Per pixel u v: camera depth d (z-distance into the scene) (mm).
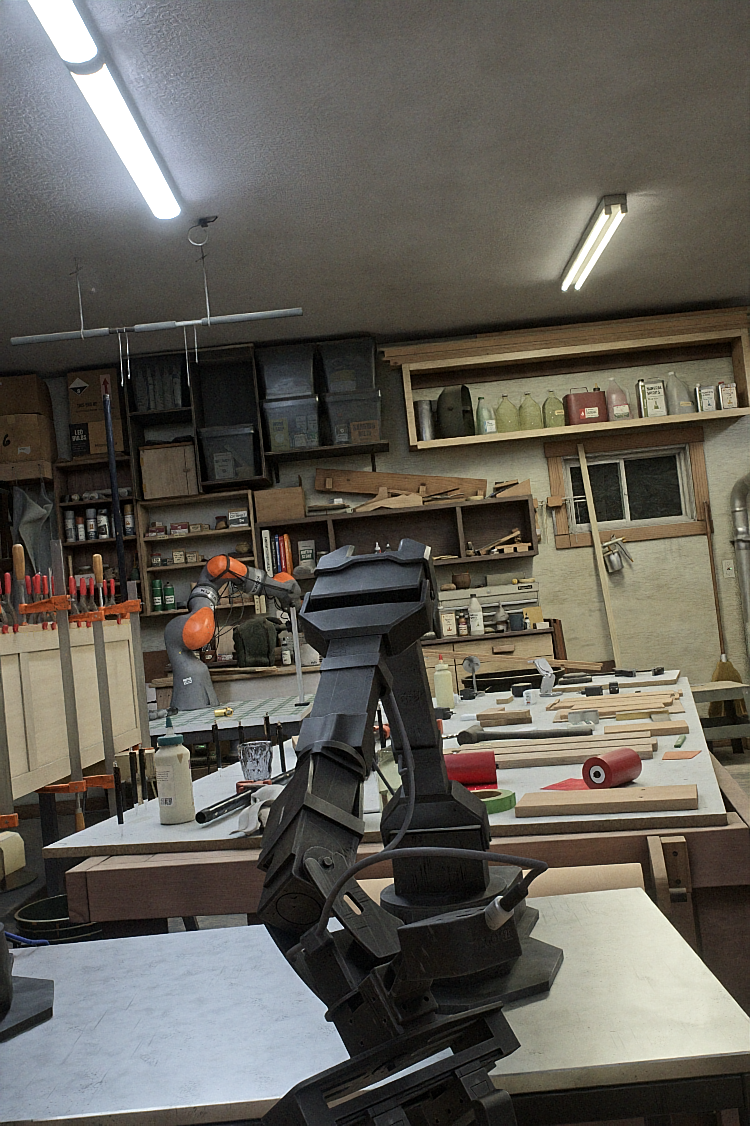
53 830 4311
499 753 2496
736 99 3970
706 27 3423
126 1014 1033
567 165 4427
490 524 7054
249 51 3282
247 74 3419
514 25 3291
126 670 4026
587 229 5209
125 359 6725
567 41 3420
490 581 6843
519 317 6797
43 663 3244
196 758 5758
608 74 3671
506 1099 563
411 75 3536
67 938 2941
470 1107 560
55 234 4600
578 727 2853
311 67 3417
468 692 4062
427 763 1007
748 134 4302
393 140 4016
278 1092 829
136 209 4419
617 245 5548
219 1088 847
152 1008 1042
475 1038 610
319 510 6903
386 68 3473
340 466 7082
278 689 5726
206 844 1940
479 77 3598
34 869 5408
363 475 6990
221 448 7083
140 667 3852
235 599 6828
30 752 3065
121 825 2056
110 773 3441
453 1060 574
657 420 6780
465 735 2770
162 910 1853
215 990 1075
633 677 4082
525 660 6015
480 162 4304
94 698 3651
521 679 5604
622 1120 1840
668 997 937
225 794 2430
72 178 4058
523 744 2597
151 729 4299
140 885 1860
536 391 7095
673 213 5147
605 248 5577
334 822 646
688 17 3350
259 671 5697
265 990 1060
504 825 1809
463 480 6985
